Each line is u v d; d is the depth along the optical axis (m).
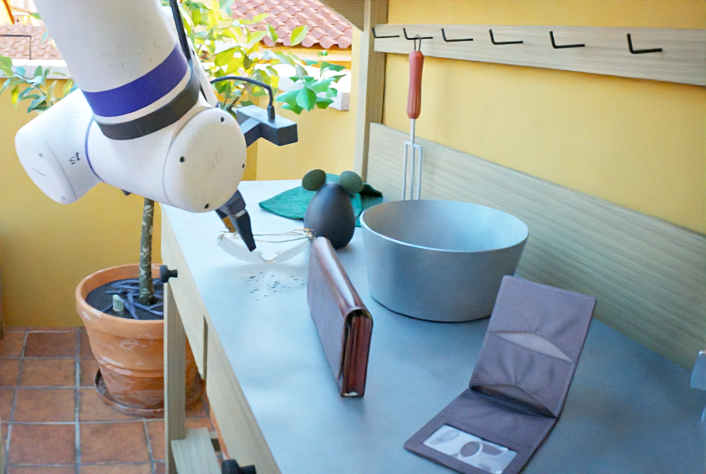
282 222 1.055
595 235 0.673
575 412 0.453
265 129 0.801
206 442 1.300
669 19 0.603
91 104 0.523
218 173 0.554
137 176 0.554
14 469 1.381
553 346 0.474
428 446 0.425
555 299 0.490
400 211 0.838
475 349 0.592
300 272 0.826
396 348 0.605
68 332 2.221
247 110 0.864
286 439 0.449
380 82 1.339
